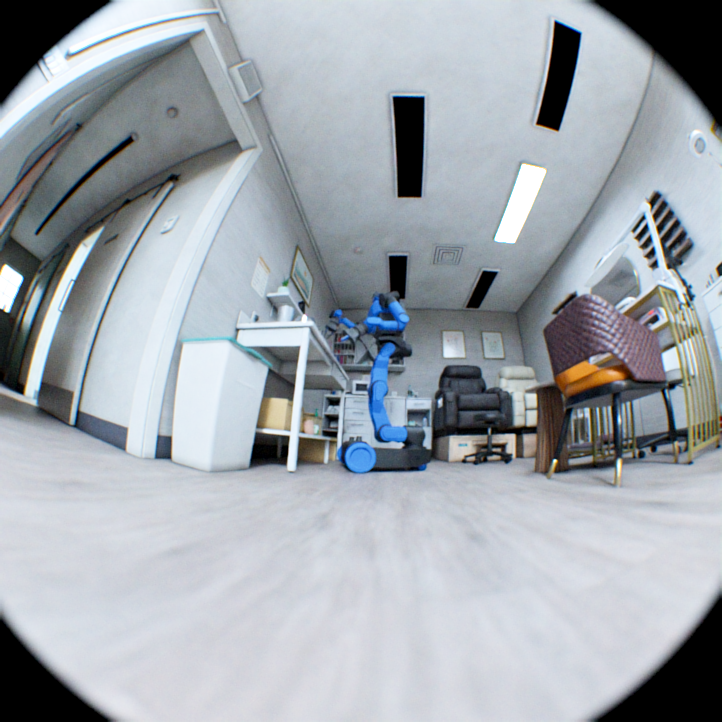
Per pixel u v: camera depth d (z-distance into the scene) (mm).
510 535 388
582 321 814
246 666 89
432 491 962
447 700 58
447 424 2881
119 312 1183
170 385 1071
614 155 1119
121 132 1218
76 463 427
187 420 1005
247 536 378
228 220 1428
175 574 193
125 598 110
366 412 3748
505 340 4351
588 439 2056
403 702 63
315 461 2216
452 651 116
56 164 1067
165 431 1018
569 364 927
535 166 1673
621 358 649
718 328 424
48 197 1435
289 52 952
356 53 991
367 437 3631
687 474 290
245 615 160
